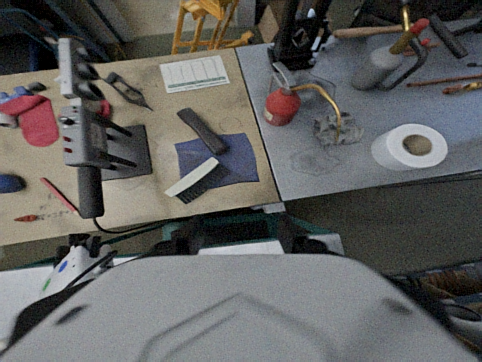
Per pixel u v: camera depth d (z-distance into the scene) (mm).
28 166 432
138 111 465
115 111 464
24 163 433
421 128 404
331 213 1248
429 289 1041
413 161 387
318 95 479
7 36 1302
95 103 369
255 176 431
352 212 1250
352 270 52
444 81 482
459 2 965
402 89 486
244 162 438
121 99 471
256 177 431
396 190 1285
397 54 383
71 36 1134
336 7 1627
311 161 441
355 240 1212
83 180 300
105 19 1303
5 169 430
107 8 1271
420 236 1222
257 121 469
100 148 336
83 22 1336
